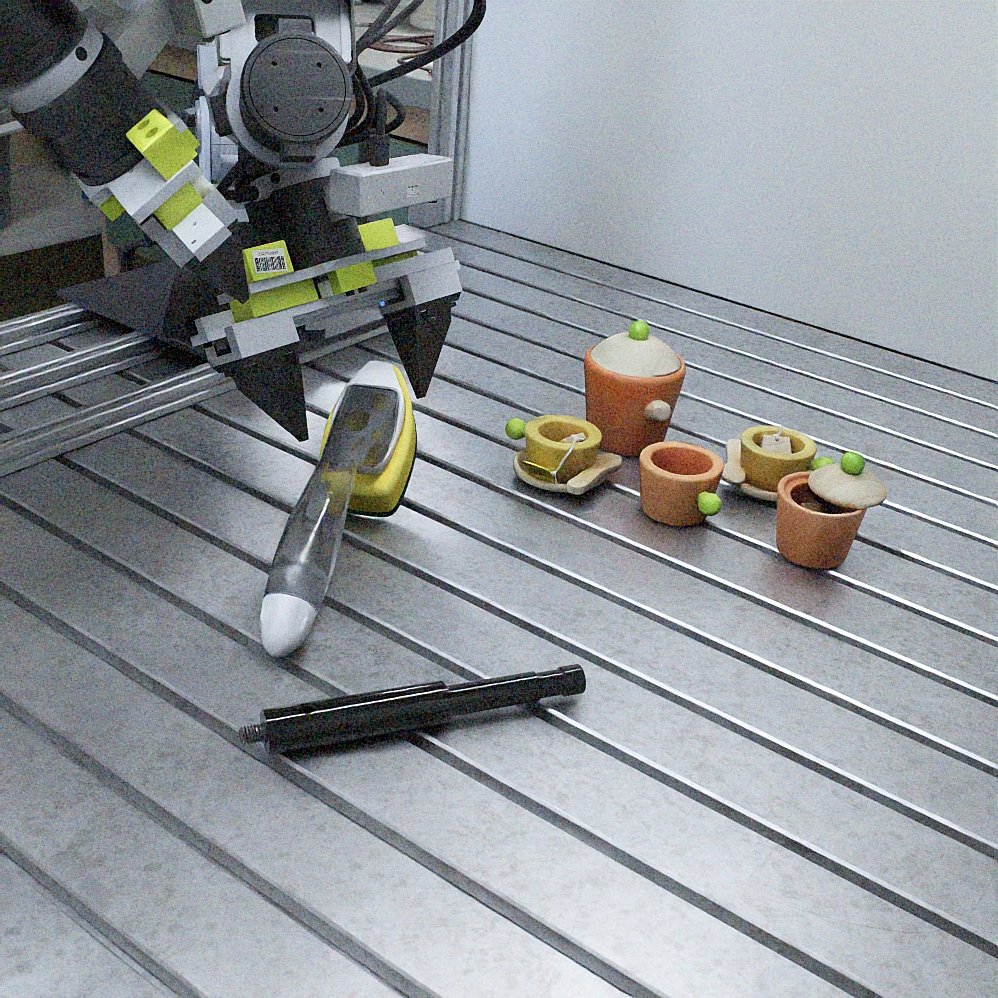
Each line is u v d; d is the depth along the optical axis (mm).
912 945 542
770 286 1231
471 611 742
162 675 666
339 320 1059
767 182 1196
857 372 1121
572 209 1340
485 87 1353
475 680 694
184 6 628
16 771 593
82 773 596
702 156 1228
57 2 597
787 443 899
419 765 621
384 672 684
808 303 1213
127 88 632
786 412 1031
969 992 522
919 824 610
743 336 1177
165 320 1003
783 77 1152
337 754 623
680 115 1227
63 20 599
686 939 536
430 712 634
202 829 571
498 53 1329
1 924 513
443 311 859
